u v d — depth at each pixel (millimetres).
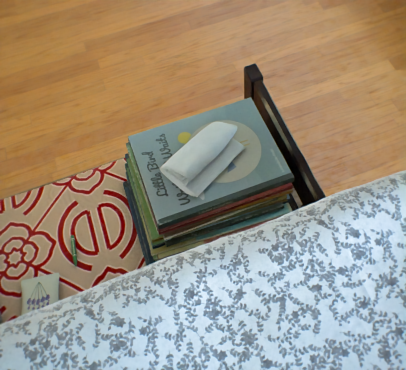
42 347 777
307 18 2593
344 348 753
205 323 786
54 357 764
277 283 815
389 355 746
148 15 2667
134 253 1279
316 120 2227
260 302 798
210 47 2512
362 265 828
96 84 2412
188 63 2459
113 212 1348
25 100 2379
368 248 843
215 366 748
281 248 849
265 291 808
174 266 845
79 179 1416
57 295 1208
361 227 861
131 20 2652
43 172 2147
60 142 2231
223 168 1217
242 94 2332
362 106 2258
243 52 2481
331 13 2605
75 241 1302
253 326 779
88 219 1349
